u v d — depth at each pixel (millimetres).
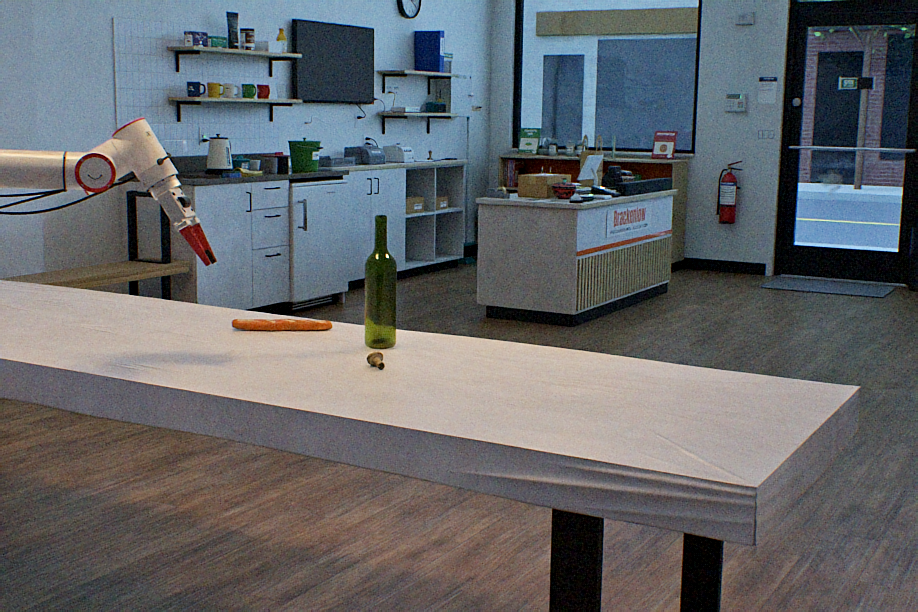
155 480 4145
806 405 2248
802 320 7569
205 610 3084
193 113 7319
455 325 7208
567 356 2663
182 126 7245
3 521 3717
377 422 2076
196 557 3445
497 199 7330
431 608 3118
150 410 2349
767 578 3354
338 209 7730
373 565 3405
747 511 1758
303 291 7483
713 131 9699
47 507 3852
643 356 6378
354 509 3877
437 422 2085
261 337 2829
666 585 3293
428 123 9757
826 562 3481
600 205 7295
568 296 7194
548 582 3302
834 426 2208
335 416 2122
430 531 3686
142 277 6252
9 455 4413
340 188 7727
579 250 7161
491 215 7382
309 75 8224
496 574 3353
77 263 6629
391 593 3210
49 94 6346
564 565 1942
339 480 4177
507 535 3662
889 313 7889
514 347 2754
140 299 3349
